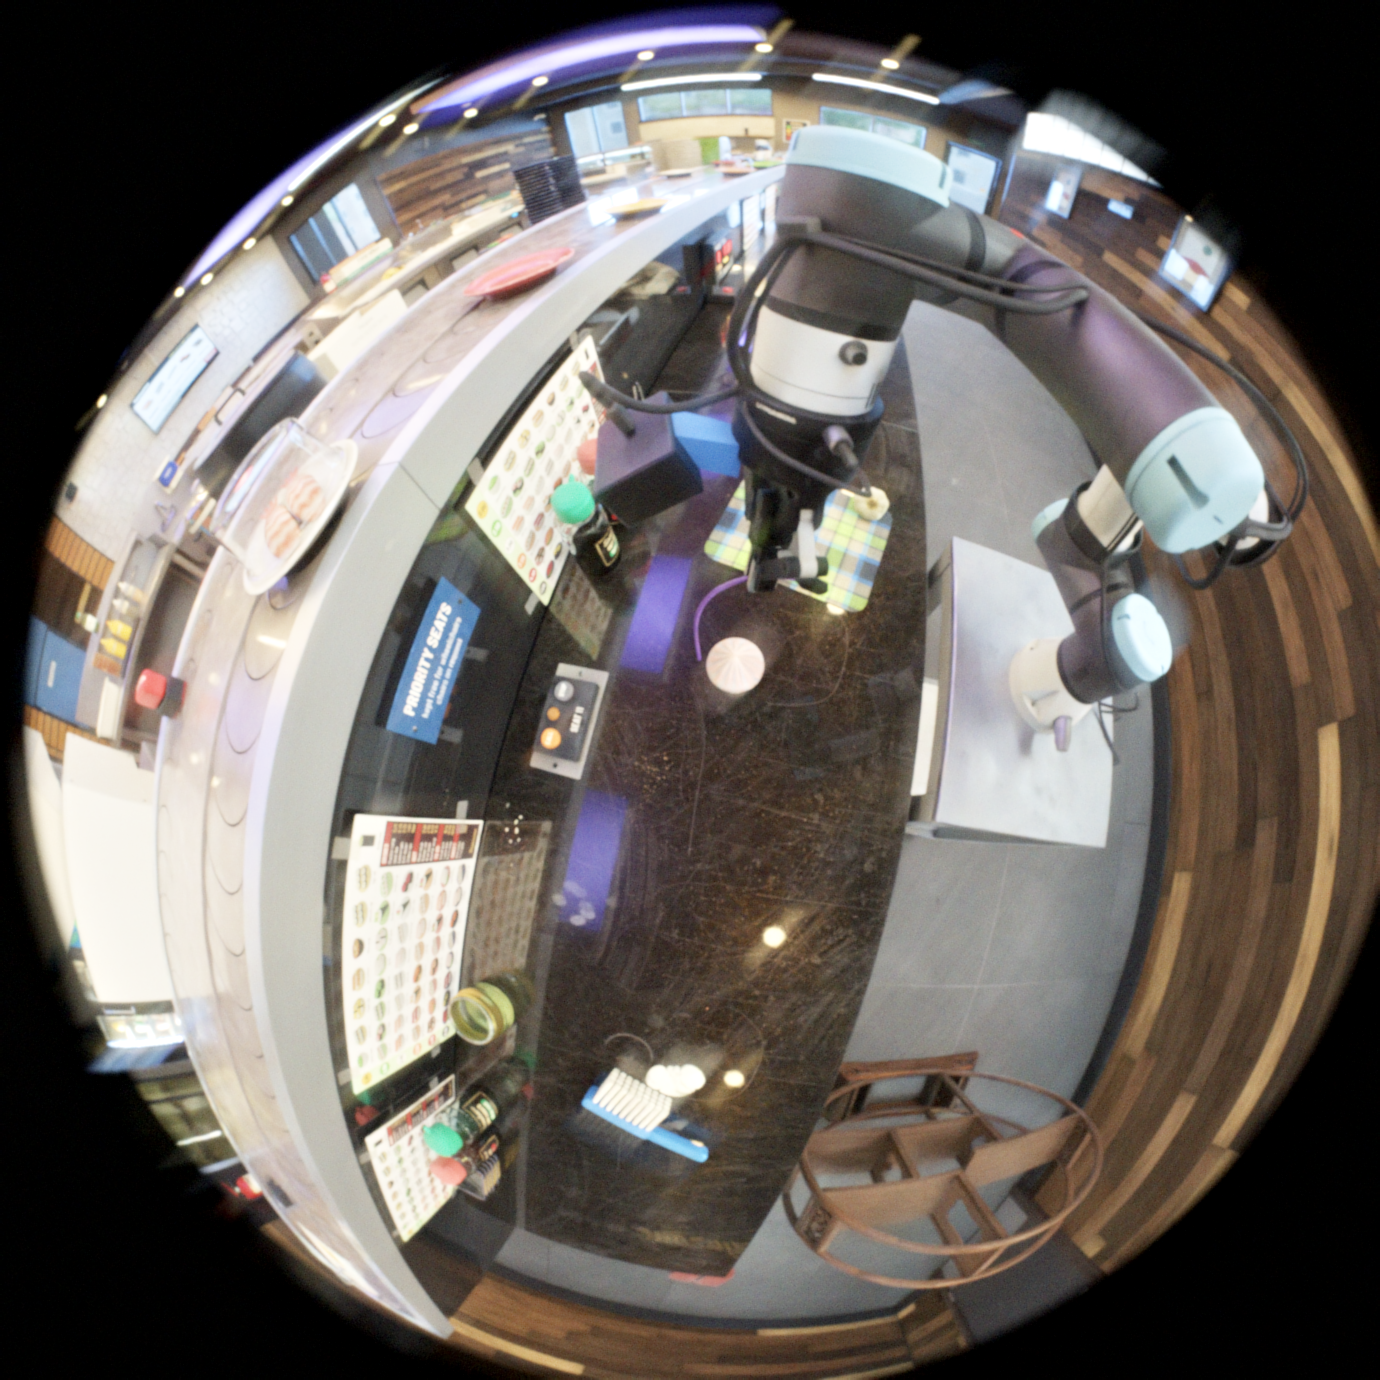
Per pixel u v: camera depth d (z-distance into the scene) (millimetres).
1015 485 1438
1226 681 742
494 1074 402
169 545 600
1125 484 83
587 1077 404
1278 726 463
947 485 1435
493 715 496
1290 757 392
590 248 352
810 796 482
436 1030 373
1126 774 1120
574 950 449
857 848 464
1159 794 1045
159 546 655
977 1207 280
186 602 992
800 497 201
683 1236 307
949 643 514
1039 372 97
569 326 353
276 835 181
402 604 306
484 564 410
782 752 495
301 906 198
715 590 333
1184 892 776
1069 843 422
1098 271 727
